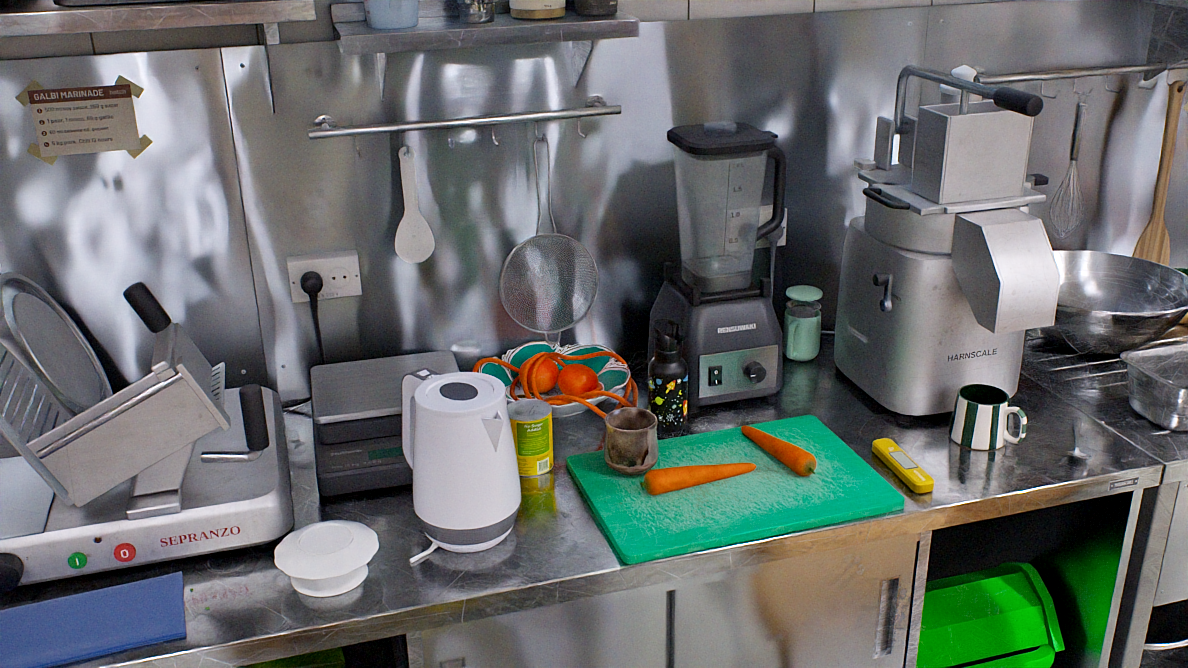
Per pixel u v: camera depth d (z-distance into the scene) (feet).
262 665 5.387
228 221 6.245
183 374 4.668
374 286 6.631
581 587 5.075
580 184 6.769
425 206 6.541
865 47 6.982
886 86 7.125
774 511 5.428
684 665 5.575
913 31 7.037
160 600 4.910
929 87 7.218
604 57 6.521
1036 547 6.915
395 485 5.743
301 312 6.560
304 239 6.406
